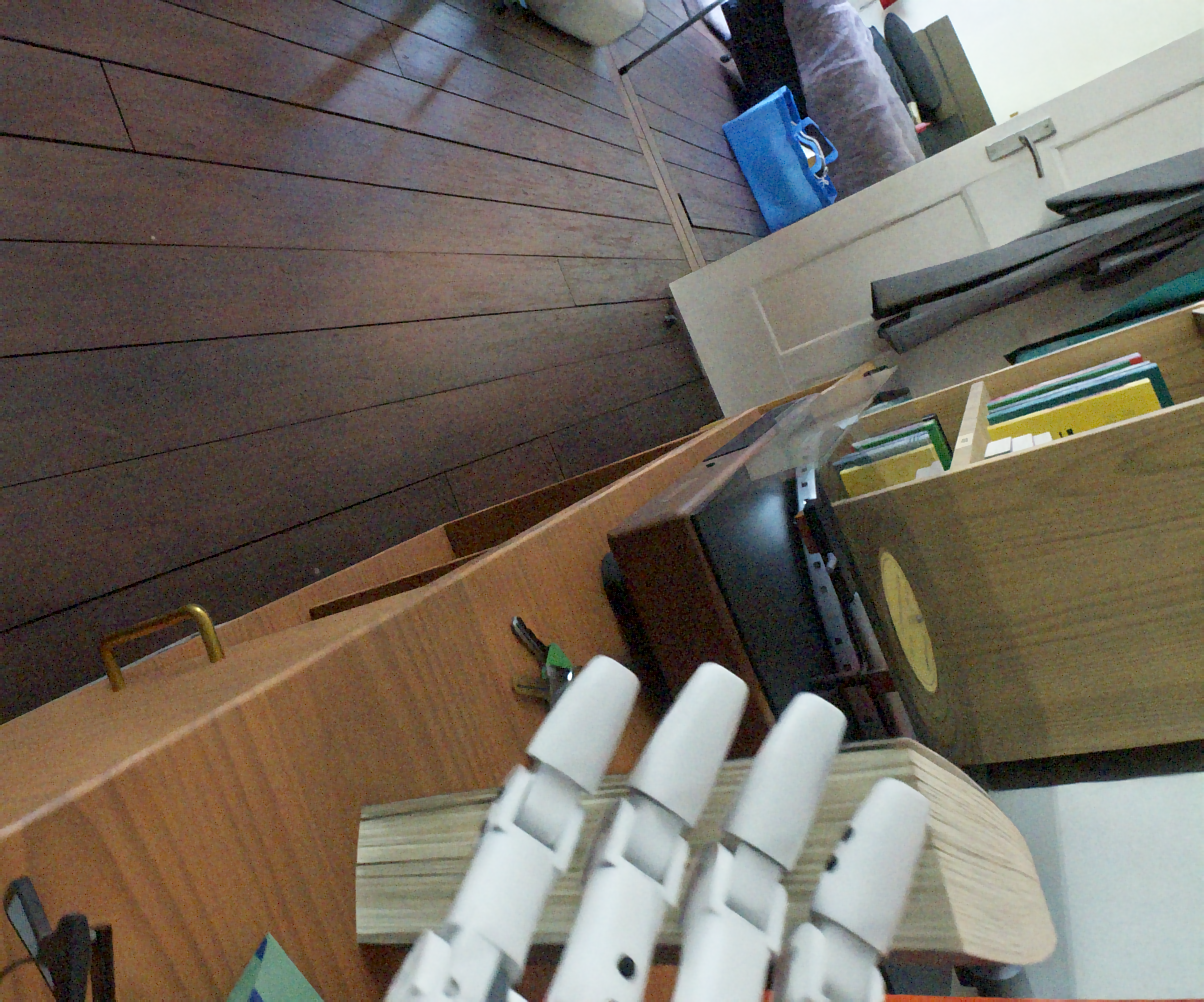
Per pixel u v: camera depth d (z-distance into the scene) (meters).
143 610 0.929
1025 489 0.734
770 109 4.113
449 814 0.258
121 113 1.150
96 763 0.268
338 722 0.289
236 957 0.234
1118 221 1.948
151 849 0.226
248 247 1.258
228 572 1.033
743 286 2.574
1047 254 2.057
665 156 3.242
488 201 1.931
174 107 1.234
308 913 0.256
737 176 4.155
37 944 0.180
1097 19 5.435
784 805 0.158
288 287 1.295
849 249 2.407
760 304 2.567
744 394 2.640
